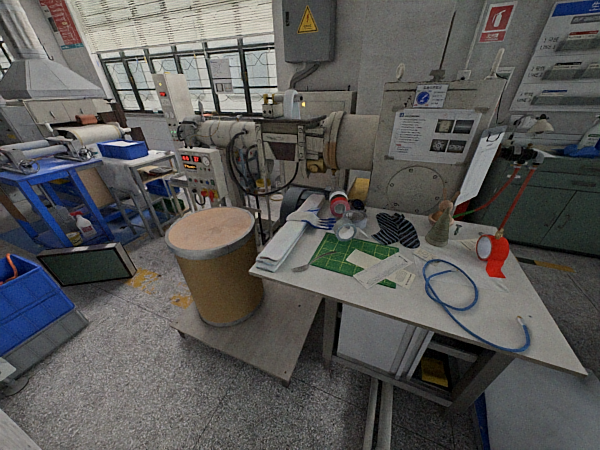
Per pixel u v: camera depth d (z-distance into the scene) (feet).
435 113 2.938
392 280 2.338
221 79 9.252
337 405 3.334
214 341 3.778
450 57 6.122
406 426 3.116
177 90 9.216
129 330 4.431
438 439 2.997
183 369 3.797
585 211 5.499
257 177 10.341
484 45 5.771
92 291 5.311
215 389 3.537
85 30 10.376
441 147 3.103
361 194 4.696
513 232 6.343
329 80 7.514
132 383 3.627
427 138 3.113
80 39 10.601
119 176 6.347
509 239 6.475
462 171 3.157
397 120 3.141
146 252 6.560
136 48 9.796
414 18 5.145
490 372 2.362
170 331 4.399
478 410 2.998
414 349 2.788
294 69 7.753
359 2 6.265
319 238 3.027
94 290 5.337
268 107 4.181
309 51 6.815
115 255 5.291
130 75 11.141
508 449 2.504
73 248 5.143
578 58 5.268
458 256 2.661
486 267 2.461
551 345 1.743
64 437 3.073
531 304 2.069
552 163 5.286
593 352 3.932
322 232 3.152
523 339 1.787
